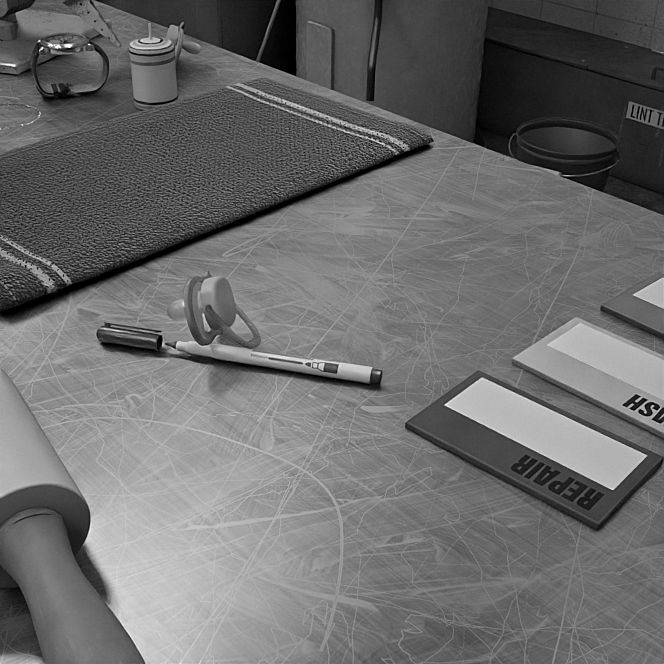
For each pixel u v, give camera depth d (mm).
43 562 369
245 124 832
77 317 583
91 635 338
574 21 3329
